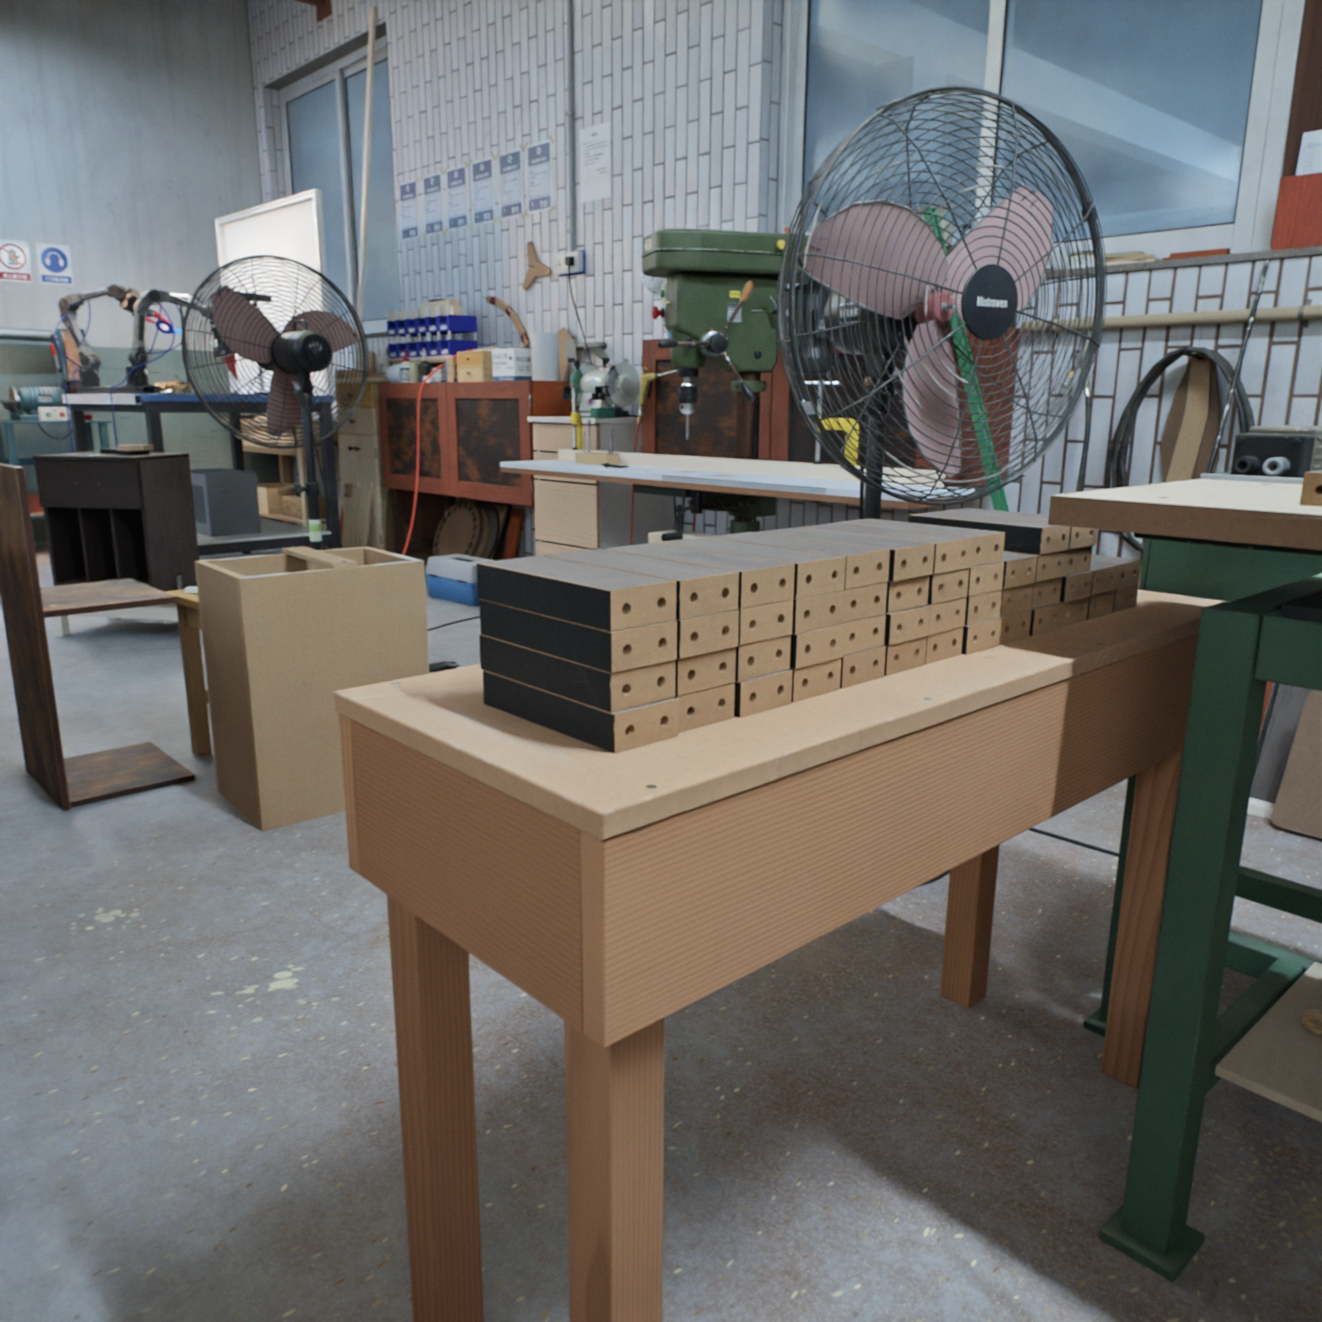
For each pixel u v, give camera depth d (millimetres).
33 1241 1124
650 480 3038
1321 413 2654
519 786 668
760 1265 1098
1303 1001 1209
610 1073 687
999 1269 1095
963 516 1147
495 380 4693
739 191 3945
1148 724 1132
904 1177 1225
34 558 2171
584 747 721
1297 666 921
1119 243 3058
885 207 1656
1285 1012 1187
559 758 698
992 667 946
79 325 6412
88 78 6213
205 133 6692
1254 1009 1214
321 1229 1143
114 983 1621
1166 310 2890
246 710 2158
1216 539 874
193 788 2437
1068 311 3091
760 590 782
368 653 2270
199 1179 1215
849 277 1692
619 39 4288
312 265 5109
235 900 1892
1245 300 2741
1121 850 1451
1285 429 1232
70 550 4022
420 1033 891
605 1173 708
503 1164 1242
